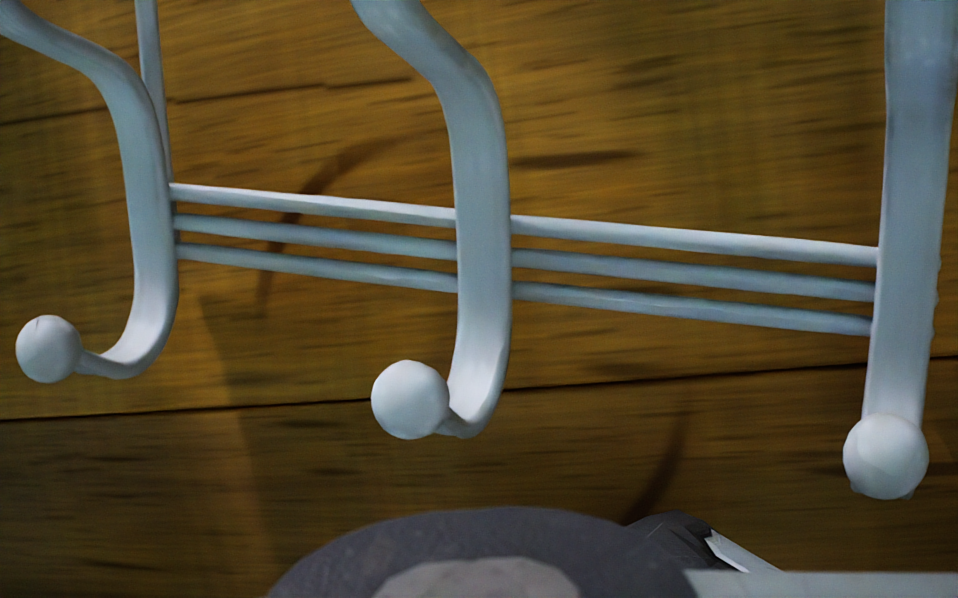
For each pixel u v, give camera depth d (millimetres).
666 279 279
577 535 59
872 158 270
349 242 305
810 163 276
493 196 282
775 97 276
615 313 298
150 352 321
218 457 348
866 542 285
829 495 286
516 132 300
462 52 249
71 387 363
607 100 290
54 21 345
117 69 295
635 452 302
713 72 280
